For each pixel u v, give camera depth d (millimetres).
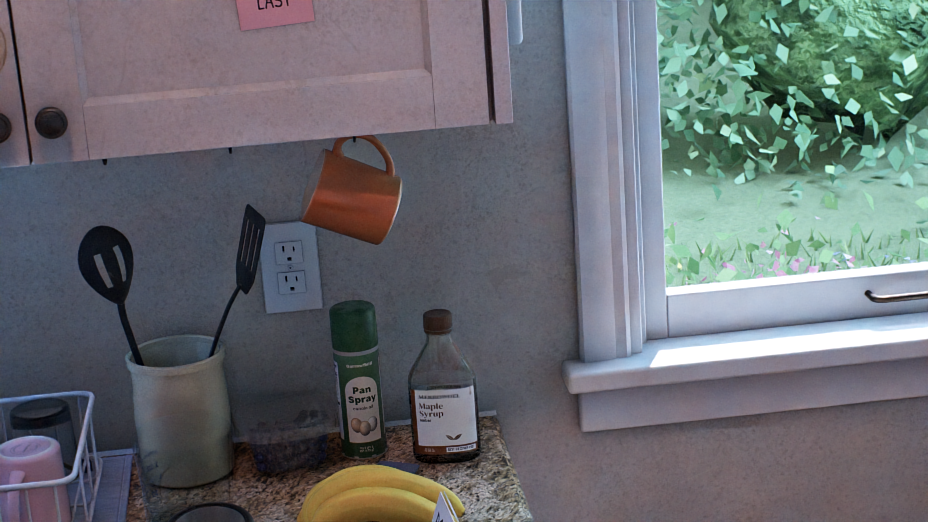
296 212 2230
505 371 2323
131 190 2198
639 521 2407
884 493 2438
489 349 2312
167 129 1855
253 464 2232
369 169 1971
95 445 2288
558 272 2293
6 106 1829
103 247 2080
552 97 2226
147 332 2252
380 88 1868
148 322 2249
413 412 2183
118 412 2278
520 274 2287
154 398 2136
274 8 1837
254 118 1862
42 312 2229
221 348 2171
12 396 2256
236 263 2202
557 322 2312
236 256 2237
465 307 2292
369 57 1864
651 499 2400
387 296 2275
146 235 2217
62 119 1814
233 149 2198
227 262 2238
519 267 2285
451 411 2172
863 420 2403
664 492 2399
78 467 1975
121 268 2225
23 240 2201
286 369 2288
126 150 1856
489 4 1856
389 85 1868
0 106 1828
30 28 1809
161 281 2236
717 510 2416
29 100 1830
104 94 1843
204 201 2213
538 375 2330
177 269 2234
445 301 2286
